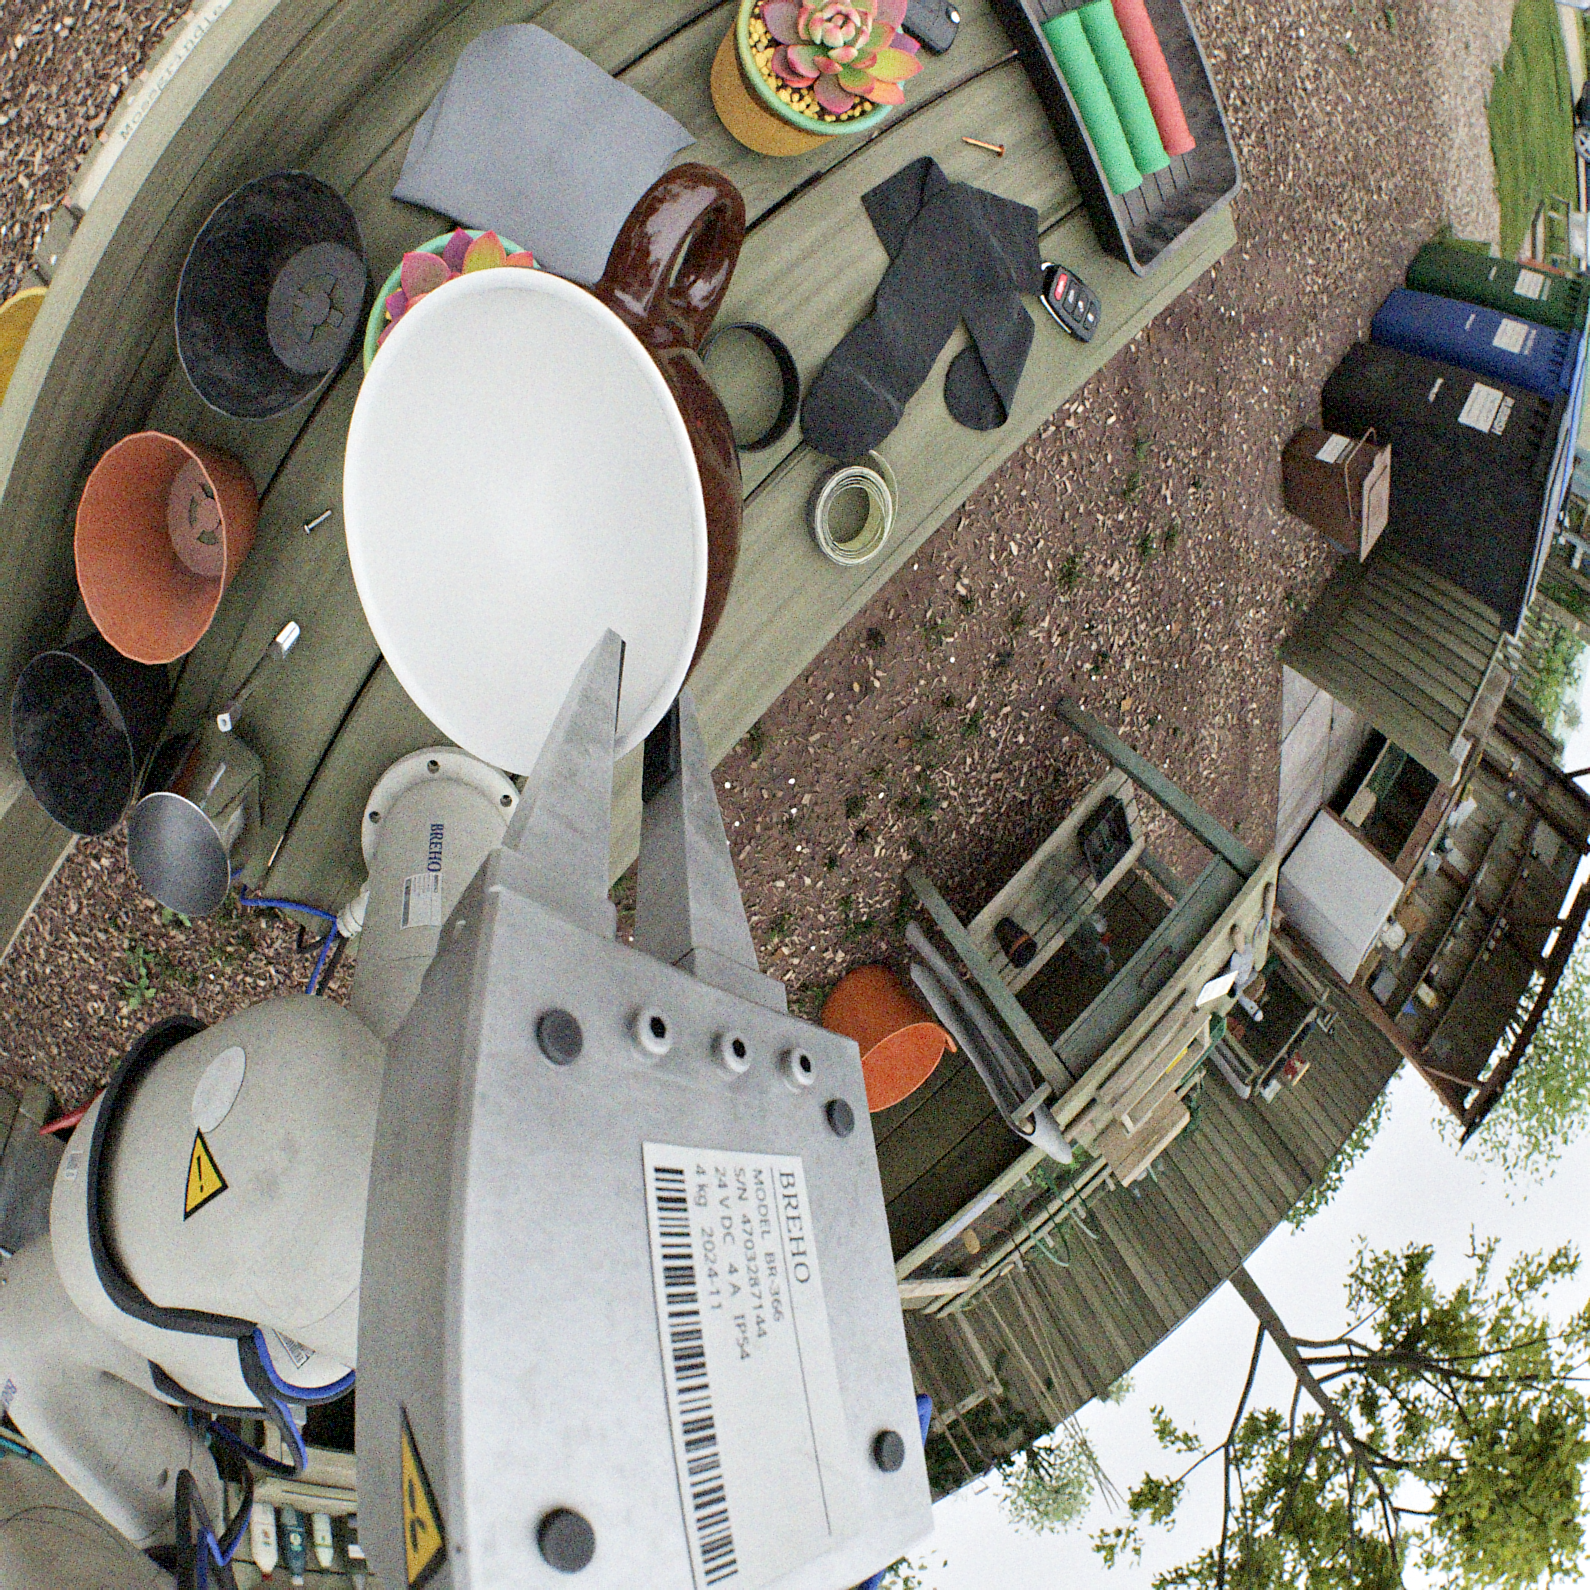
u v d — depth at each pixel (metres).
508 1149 0.059
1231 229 0.377
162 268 0.121
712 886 0.139
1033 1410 3.436
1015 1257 3.510
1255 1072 3.279
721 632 0.412
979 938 1.741
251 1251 0.101
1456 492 1.247
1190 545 1.717
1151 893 2.074
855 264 0.317
